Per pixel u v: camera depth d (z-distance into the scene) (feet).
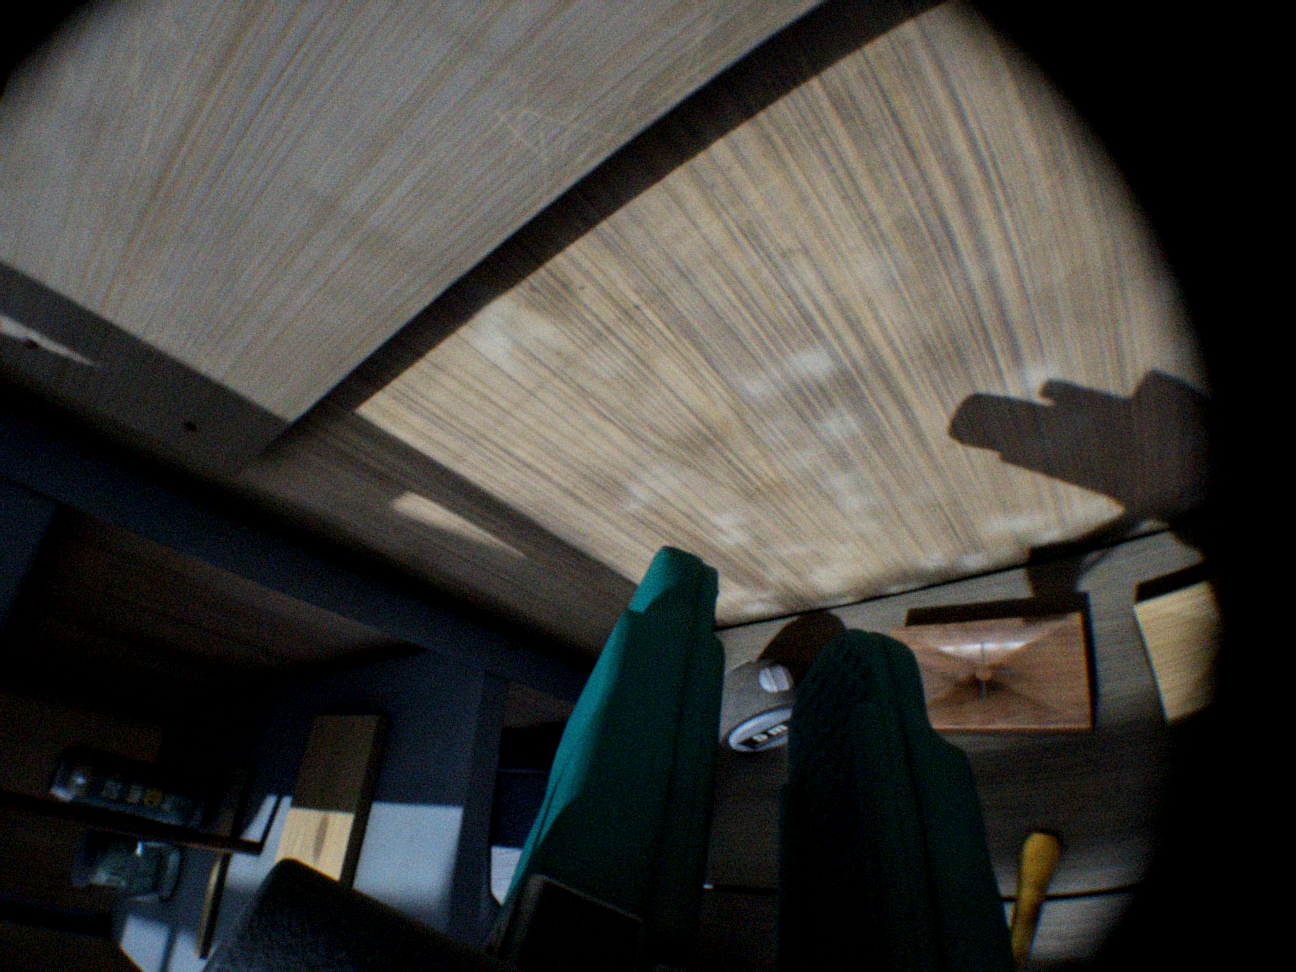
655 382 0.830
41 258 0.650
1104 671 0.934
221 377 0.819
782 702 1.147
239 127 0.507
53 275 0.673
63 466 1.031
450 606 1.650
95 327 0.750
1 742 3.698
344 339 0.735
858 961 0.221
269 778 2.270
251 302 0.695
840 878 0.261
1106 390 0.717
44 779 3.825
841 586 1.296
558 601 1.538
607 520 1.164
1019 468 0.883
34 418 1.060
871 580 1.257
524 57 0.441
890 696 0.300
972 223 0.564
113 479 1.090
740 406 0.852
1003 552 1.099
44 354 0.804
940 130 0.491
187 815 2.446
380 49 0.443
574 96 0.464
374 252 0.619
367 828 1.701
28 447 0.995
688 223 0.619
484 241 0.595
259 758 2.406
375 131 0.505
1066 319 0.638
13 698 3.821
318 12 0.419
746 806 1.308
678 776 0.230
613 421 0.910
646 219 0.621
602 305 0.727
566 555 1.310
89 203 0.583
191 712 3.294
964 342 0.697
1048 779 0.935
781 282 0.667
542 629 1.728
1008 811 0.961
